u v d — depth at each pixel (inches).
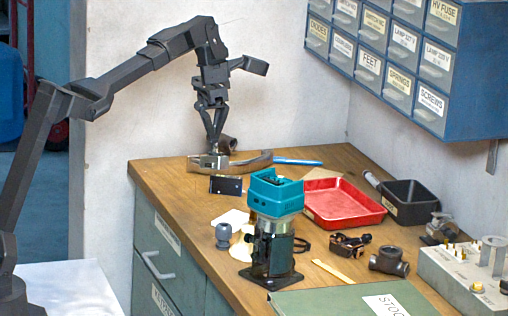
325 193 99.51
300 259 87.99
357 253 88.16
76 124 106.03
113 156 105.17
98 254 108.64
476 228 93.00
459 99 82.92
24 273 88.31
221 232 87.86
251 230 86.97
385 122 105.25
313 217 94.02
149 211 101.79
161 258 99.79
